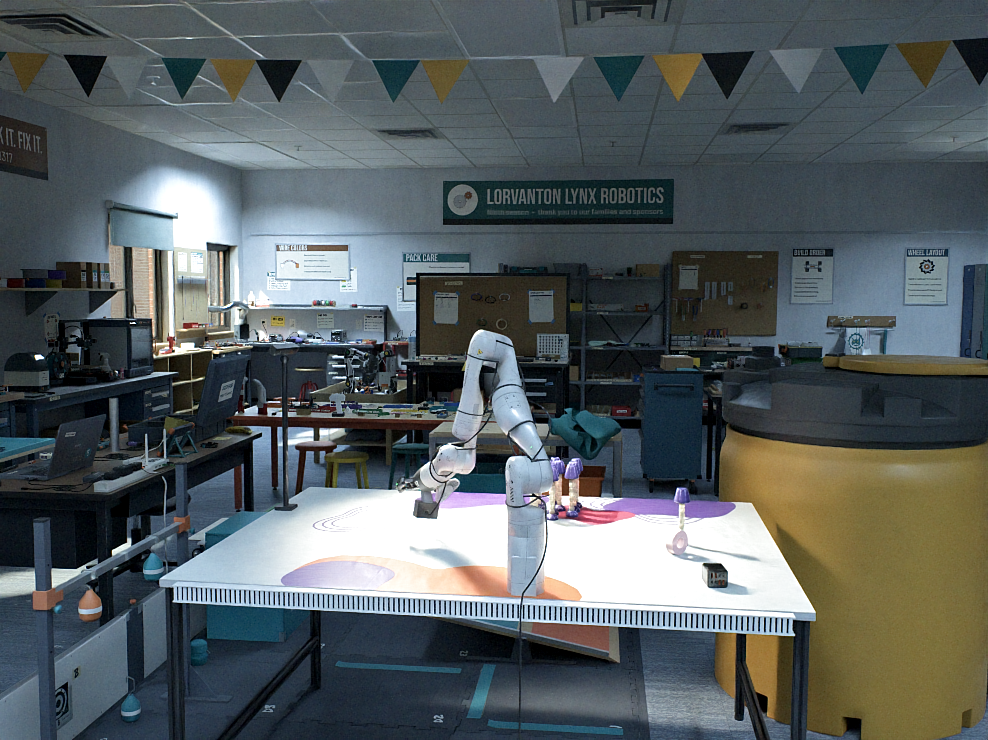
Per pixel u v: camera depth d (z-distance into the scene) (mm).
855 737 3234
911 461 3145
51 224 7419
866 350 10494
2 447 3306
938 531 3154
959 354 10464
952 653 3213
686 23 5043
